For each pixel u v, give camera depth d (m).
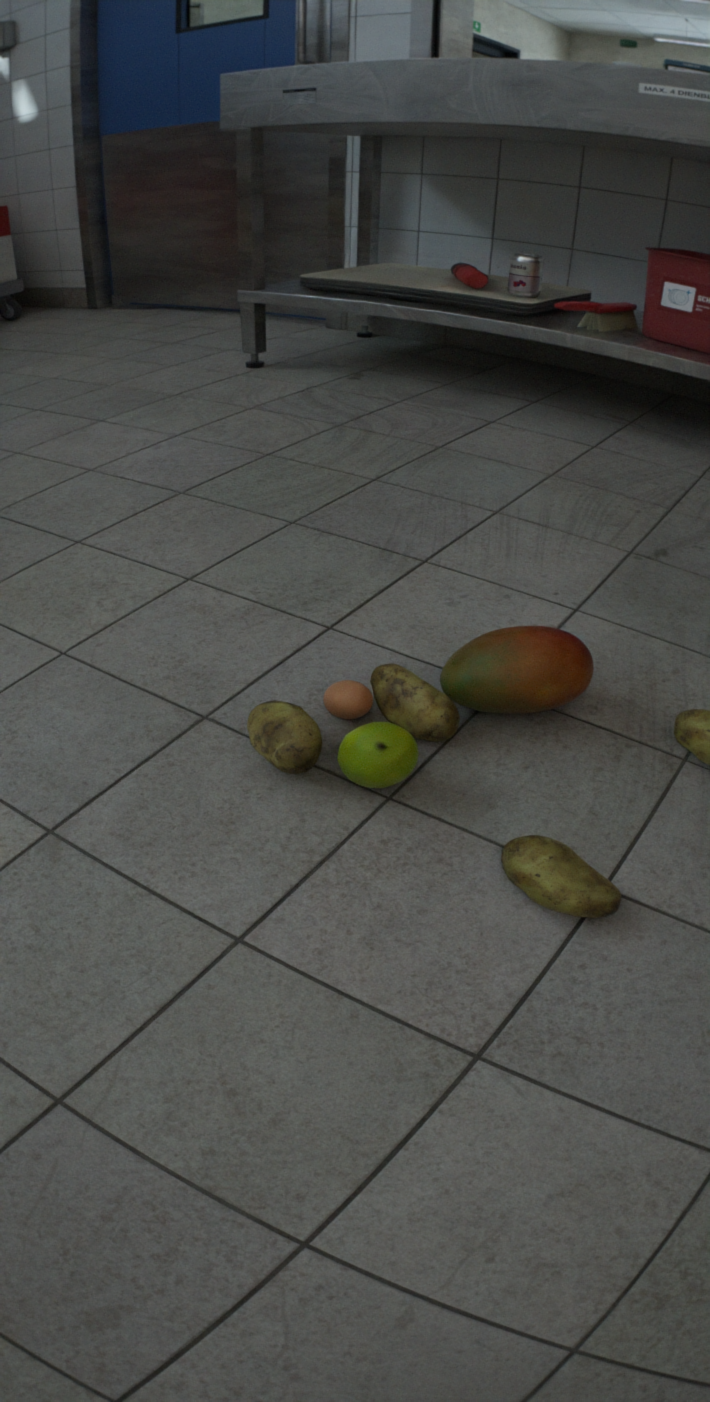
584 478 1.229
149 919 0.595
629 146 1.074
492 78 0.887
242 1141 0.454
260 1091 0.485
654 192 1.291
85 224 2.123
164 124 1.727
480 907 0.609
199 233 2.029
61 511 1.116
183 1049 0.509
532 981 0.555
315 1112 0.473
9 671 0.826
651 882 0.624
